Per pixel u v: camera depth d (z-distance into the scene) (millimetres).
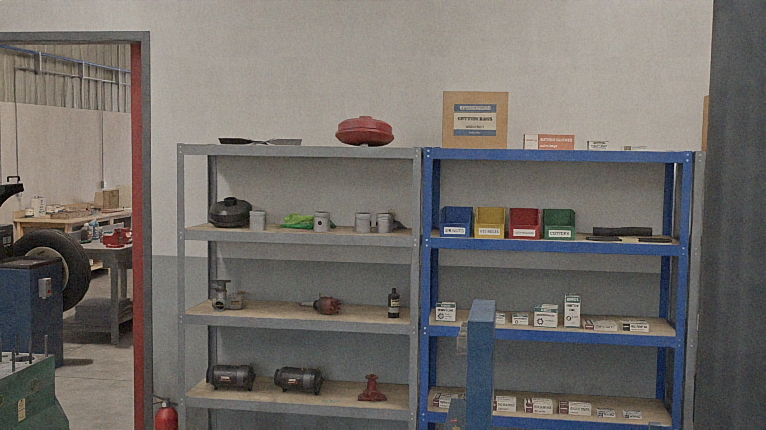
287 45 4555
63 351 7409
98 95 12517
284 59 4564
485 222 4312
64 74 11492
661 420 4035
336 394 4380
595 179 4366
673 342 3916
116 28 4693
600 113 4336
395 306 4225
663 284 4344
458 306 4526
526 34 4361
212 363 4750
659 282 4358
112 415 5691
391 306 4226
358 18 4486
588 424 4005
